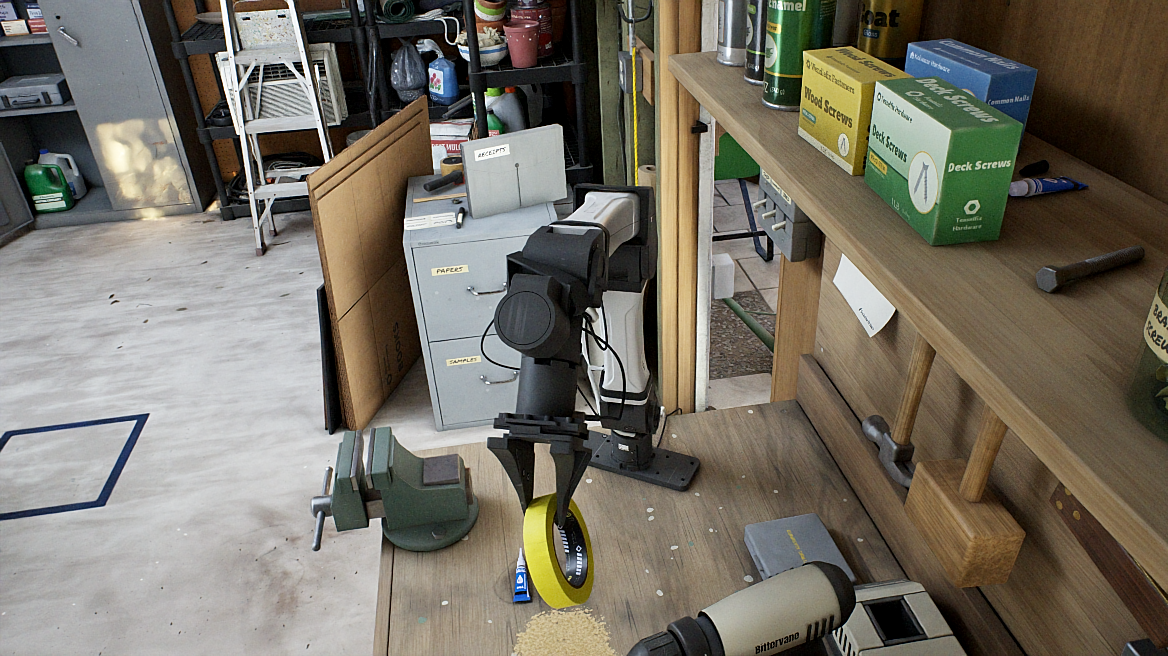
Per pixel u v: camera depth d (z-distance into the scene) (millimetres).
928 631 923
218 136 4337
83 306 3793
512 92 3604
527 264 812
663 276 2590
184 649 2150
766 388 2986
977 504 831
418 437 2850
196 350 3413
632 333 1122
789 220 1300
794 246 1306
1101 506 366
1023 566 864
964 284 519
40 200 4592
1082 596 777
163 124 4419
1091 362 442
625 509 1221
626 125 2903
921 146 563
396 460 1154
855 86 650
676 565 1125
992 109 554
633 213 1007
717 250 3943
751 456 1306
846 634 937
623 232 988
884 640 917
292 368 3260
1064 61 731
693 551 1144
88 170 4894
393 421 2934
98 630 2217
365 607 2237
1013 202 619
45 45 4535
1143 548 345
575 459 830
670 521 1195
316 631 2178
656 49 2305
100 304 3801
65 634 2211
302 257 4114
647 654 724
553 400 794
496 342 2728
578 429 767
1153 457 377
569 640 1030
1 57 4517
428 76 4729
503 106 3609
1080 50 710
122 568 2403
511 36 3249
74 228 4579
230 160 5006
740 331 3328
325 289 2588
